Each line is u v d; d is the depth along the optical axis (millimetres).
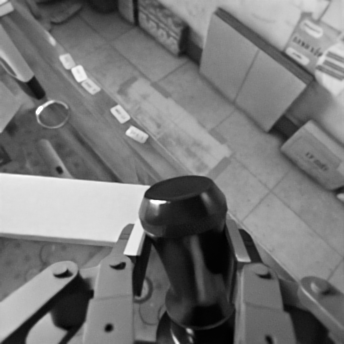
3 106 233
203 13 1220
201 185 107
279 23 964
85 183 155
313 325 76
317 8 829
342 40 825
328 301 73
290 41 975
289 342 55
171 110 1350
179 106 1363
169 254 103
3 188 151
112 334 56
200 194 97
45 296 73
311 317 75
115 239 143
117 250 103
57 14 1538
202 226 95
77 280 83
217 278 113
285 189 1214
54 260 647
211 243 101
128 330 58
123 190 155
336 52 874
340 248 1119
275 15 956
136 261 96
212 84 1426
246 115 1368
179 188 109
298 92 1018
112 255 92
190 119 1335
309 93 1063
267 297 74
